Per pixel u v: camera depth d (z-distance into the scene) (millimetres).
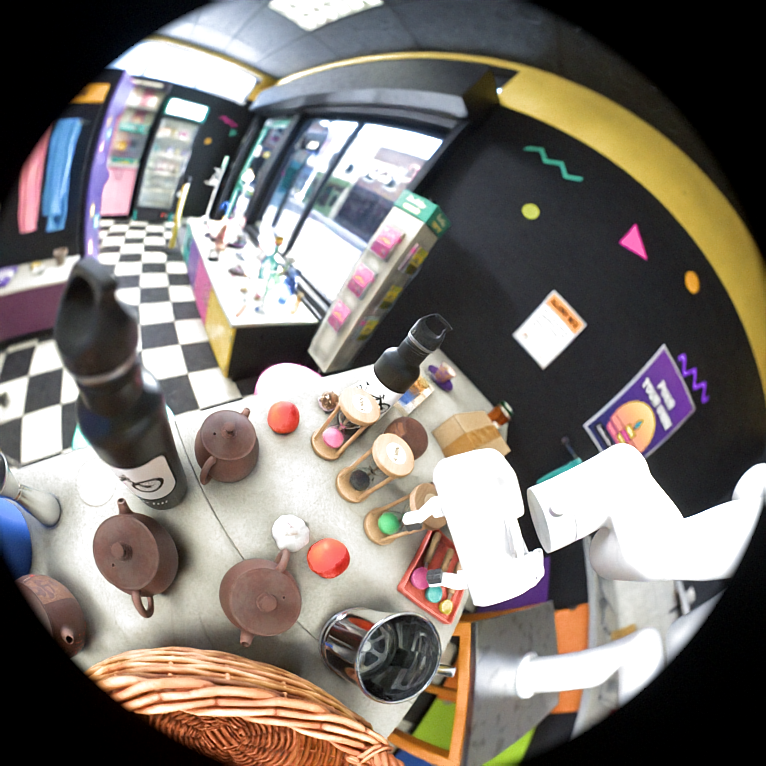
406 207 838
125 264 1245
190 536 175
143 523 112
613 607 365
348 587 234
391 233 889
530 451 1021
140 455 97
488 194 852
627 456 121
